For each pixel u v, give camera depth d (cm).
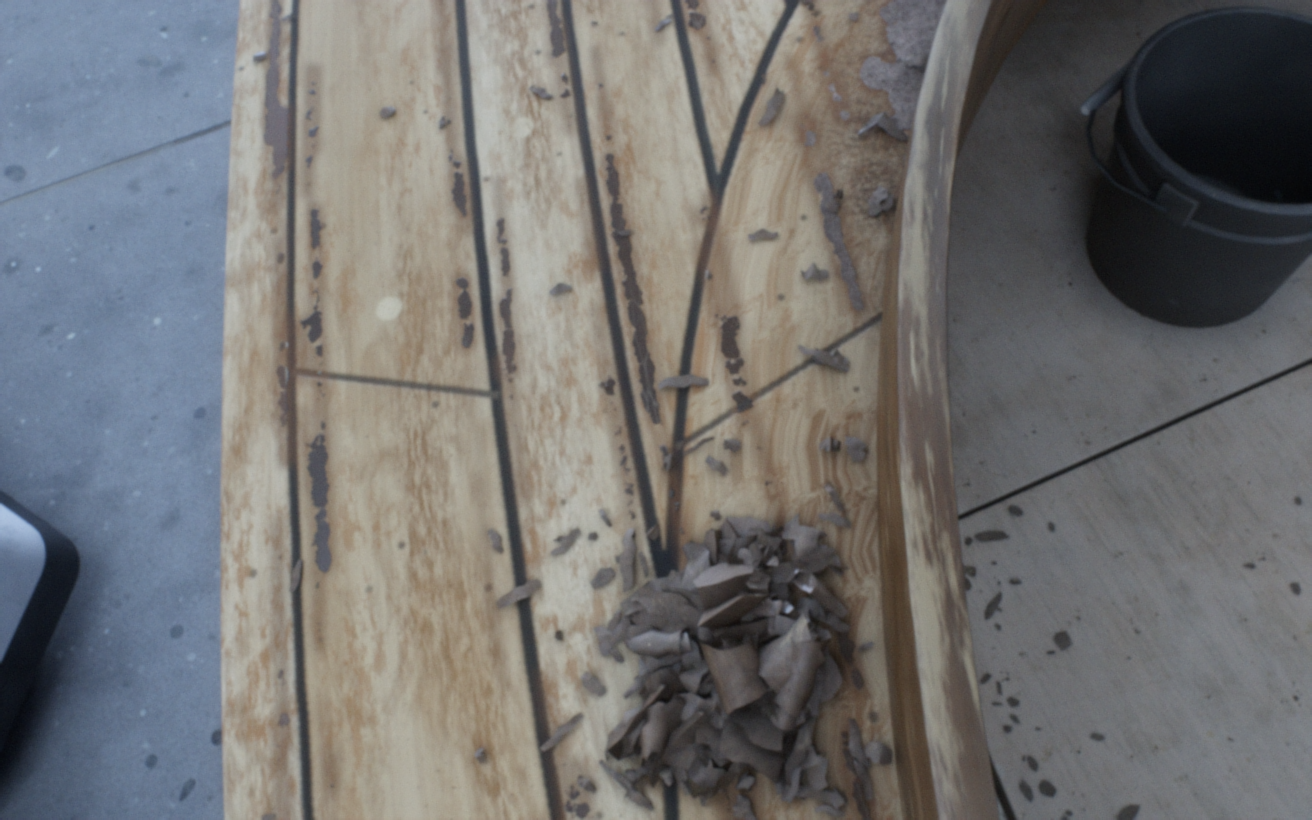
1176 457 91.7
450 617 38.0
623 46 48.0
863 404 39.1
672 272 42.6
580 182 45.2
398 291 44.2
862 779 33.3
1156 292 94.5
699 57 47.1
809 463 38.4
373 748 36.4
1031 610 86.5
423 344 42.9
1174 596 86.3
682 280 42.4
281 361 43.7
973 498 91.2
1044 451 92.8
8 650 127.1
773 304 41.3
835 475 38.1
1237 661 83.6
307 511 40.6
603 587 37.6
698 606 35.8
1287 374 94.6
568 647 36.9
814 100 45.2
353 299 44.4
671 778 34.4
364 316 44.0
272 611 39.1
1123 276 96.4
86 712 134.1
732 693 33.5
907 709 31.1
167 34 189.3
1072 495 90.8
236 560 40.3
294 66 50.6
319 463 41.4
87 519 146.5
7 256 168.6
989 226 104.0
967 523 90.3
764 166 44.2
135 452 150.8
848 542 37.0
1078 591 87.0
